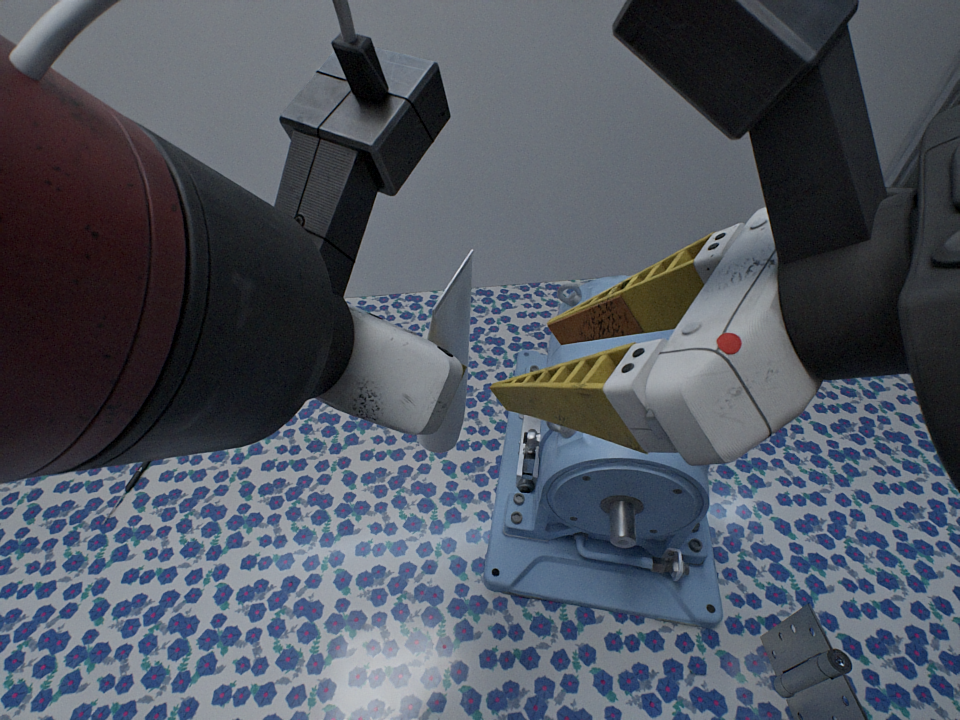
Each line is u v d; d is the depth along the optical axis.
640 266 1.034
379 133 0.155
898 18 0.747
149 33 0.654
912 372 0.089
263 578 0.618
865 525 0.658
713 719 0.514
